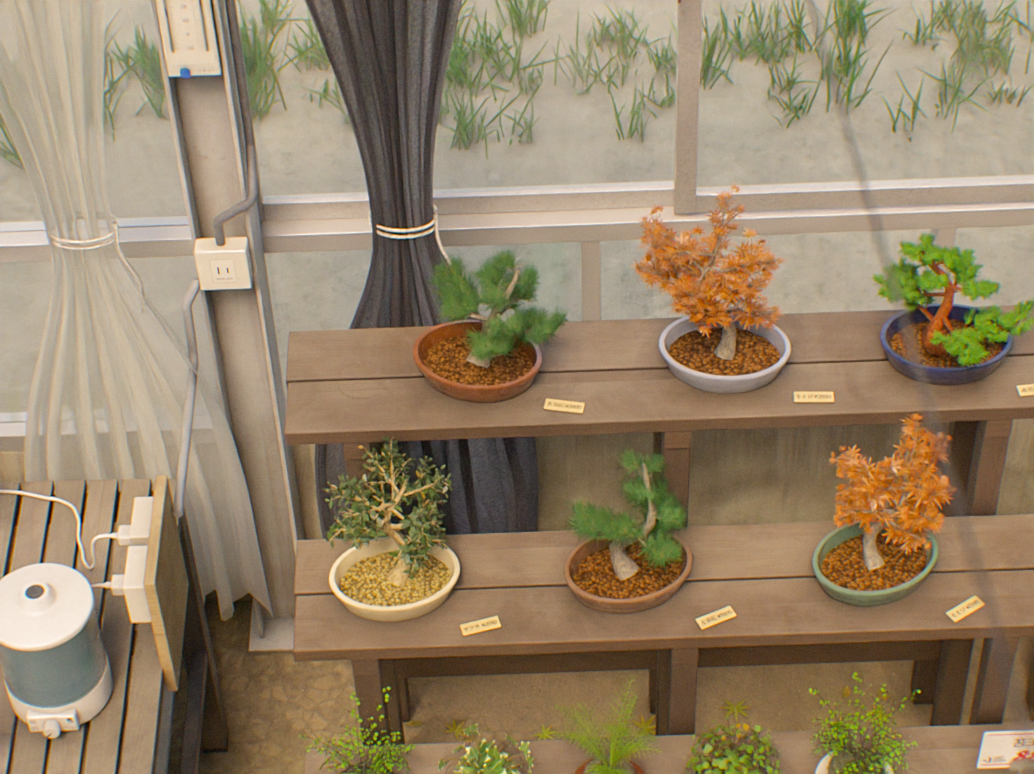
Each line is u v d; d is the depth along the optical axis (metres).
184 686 4.449
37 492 3.862
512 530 4.169
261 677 4.458
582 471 4.342
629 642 3.559
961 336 3.473
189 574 3.976
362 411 3.578
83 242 3.604
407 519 3.486
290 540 4.385
